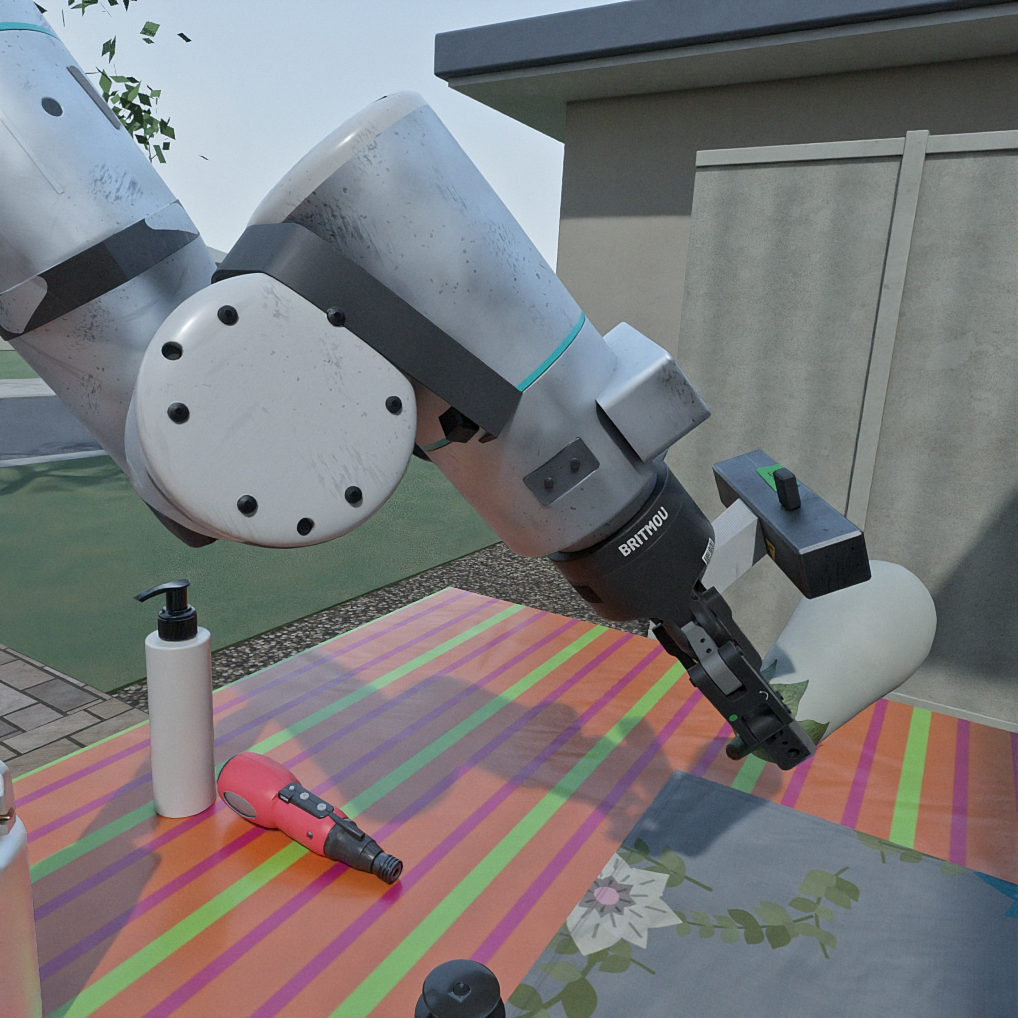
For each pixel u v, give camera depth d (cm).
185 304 26.3
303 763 69.2
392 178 28.9
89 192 33.2
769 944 51.3
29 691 244.7
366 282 28.7
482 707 81.1
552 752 73.2
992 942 52.6
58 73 33.6
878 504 256.7
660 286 405.3
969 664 250.5
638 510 36.1
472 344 30.9
